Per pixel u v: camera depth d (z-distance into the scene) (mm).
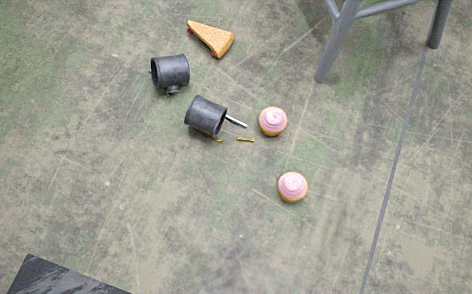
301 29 1273
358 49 1264
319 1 1307
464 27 1310
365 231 1101
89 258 1040
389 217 1116
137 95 1177
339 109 1201
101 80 1184
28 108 1147
